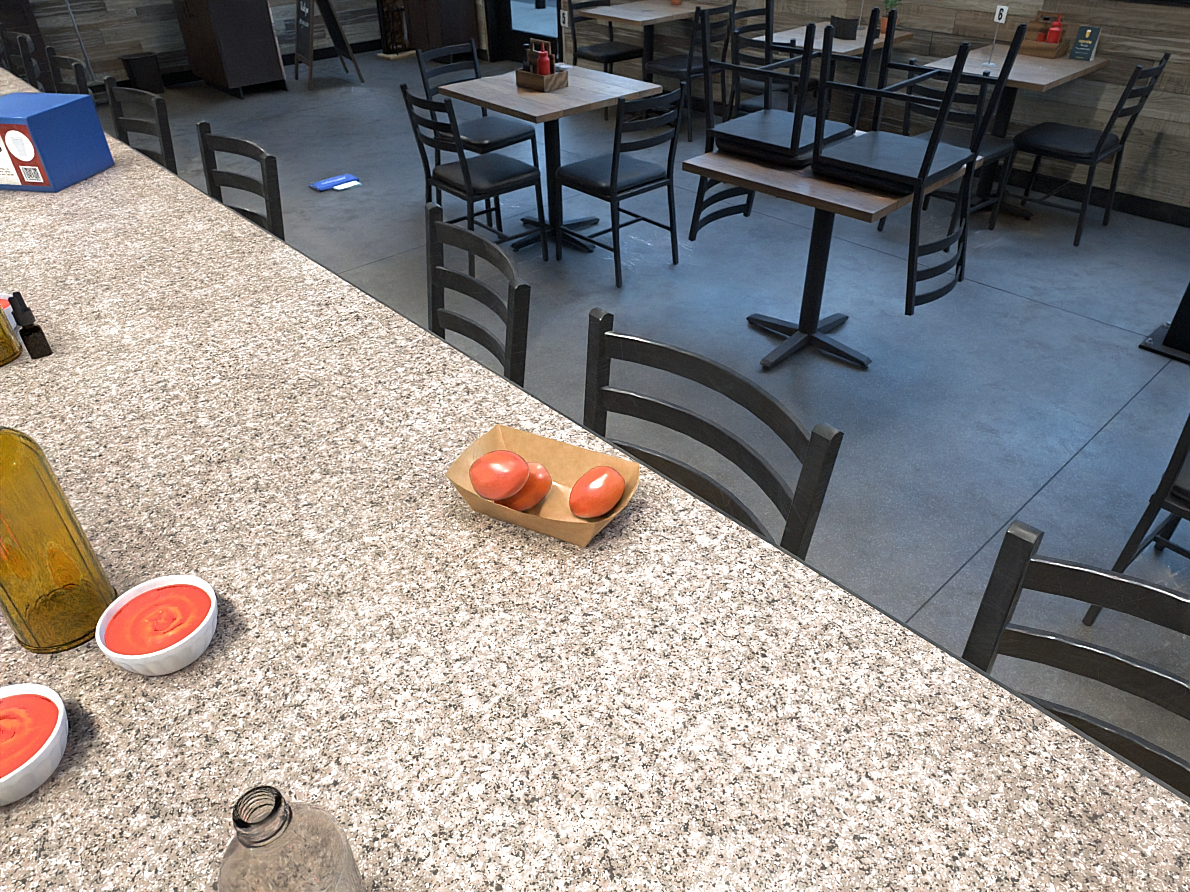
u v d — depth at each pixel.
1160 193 4.316
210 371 1.175
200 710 0.709
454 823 0.622
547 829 0.617
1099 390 3.046
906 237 4.255
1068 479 2.627
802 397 3.045
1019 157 4.763
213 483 0.965
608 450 1.003
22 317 1.177
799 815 0.622
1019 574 0.892
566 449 0.930
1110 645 2.085
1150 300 3.628
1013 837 0.605
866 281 3.838
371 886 0.585
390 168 5.342
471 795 0.640
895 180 2.596
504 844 0.608
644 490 0.940
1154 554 2.346
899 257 4.051
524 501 0.886
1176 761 0.903
